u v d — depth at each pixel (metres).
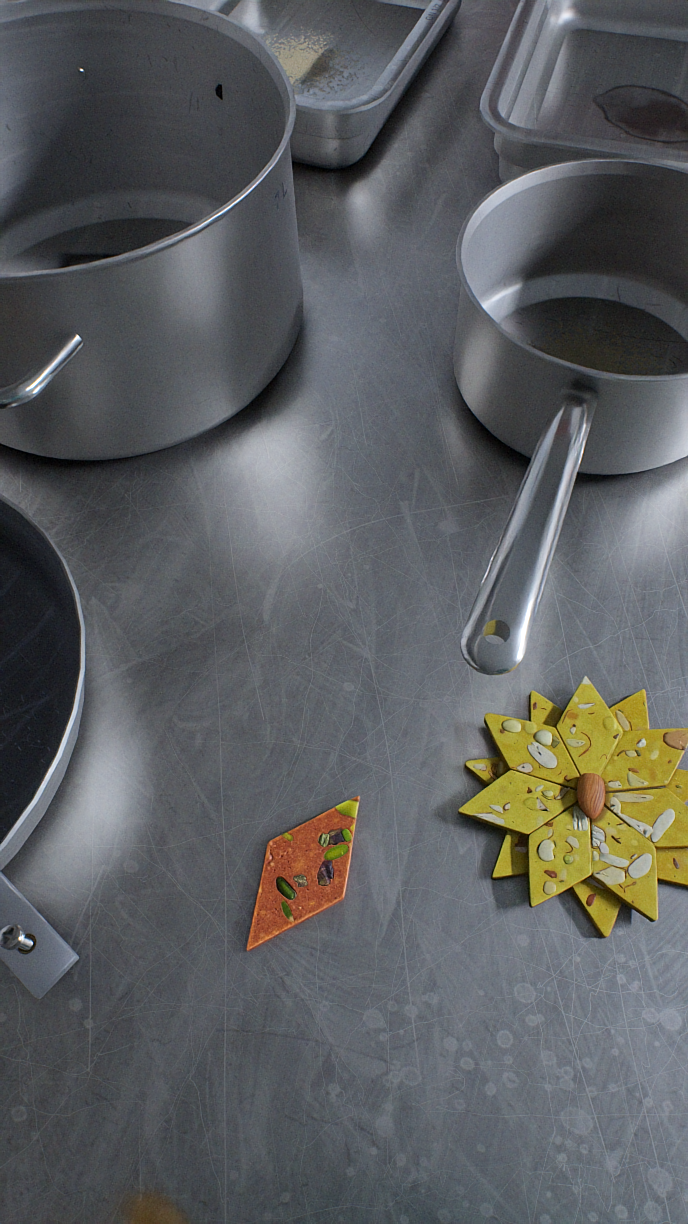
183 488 0.525
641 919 0.391
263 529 0.508
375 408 0.554
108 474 0.533
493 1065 0.364
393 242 0.637
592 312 0.584
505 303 0.585
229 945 0.391
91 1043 0.372
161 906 0.400
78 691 0.400
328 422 0.549
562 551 0.494
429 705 0.448
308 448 0.539
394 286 0.612
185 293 0.445
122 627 0.477
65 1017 0.378
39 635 0.470
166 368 0.476
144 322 0.446
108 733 0.445
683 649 0.460
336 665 0.461
